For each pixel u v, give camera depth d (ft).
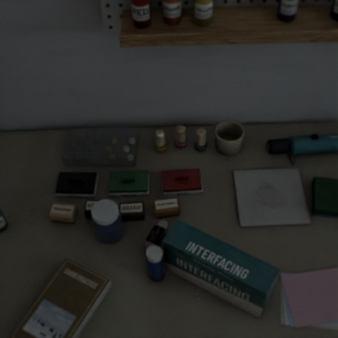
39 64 3.720
